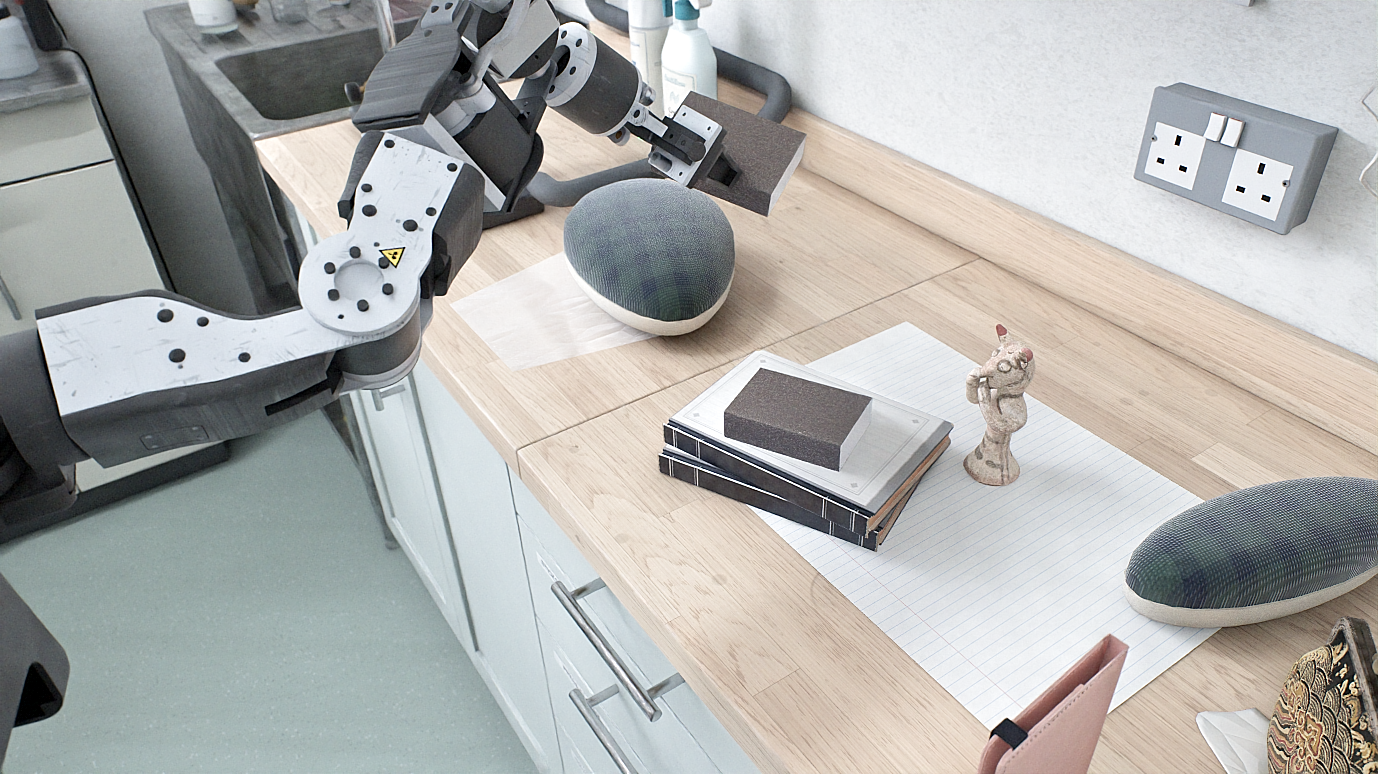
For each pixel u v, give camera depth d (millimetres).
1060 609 707
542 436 889
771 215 1231
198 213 2435
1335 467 819
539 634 1186
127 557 2063
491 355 998
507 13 586
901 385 932
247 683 1792
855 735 630
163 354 473
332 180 1364
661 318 959
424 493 1501
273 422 523
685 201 1054
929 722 636
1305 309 857
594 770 1196
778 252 1153
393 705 1742
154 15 2089
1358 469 817
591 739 1152
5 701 390
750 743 648
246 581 1996
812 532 778
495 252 1177
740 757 760
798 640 693
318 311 490
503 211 594
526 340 1017
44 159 1784
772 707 649
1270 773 584
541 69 643
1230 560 650
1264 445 845
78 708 1760
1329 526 667
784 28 1309
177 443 509
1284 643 677
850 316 1035
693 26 1286
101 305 475
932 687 658
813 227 1201
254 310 2629
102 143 1823
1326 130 779
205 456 2272
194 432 502
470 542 1380
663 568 753
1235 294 907
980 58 1056
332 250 503
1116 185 971
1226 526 669
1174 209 928
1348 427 839
